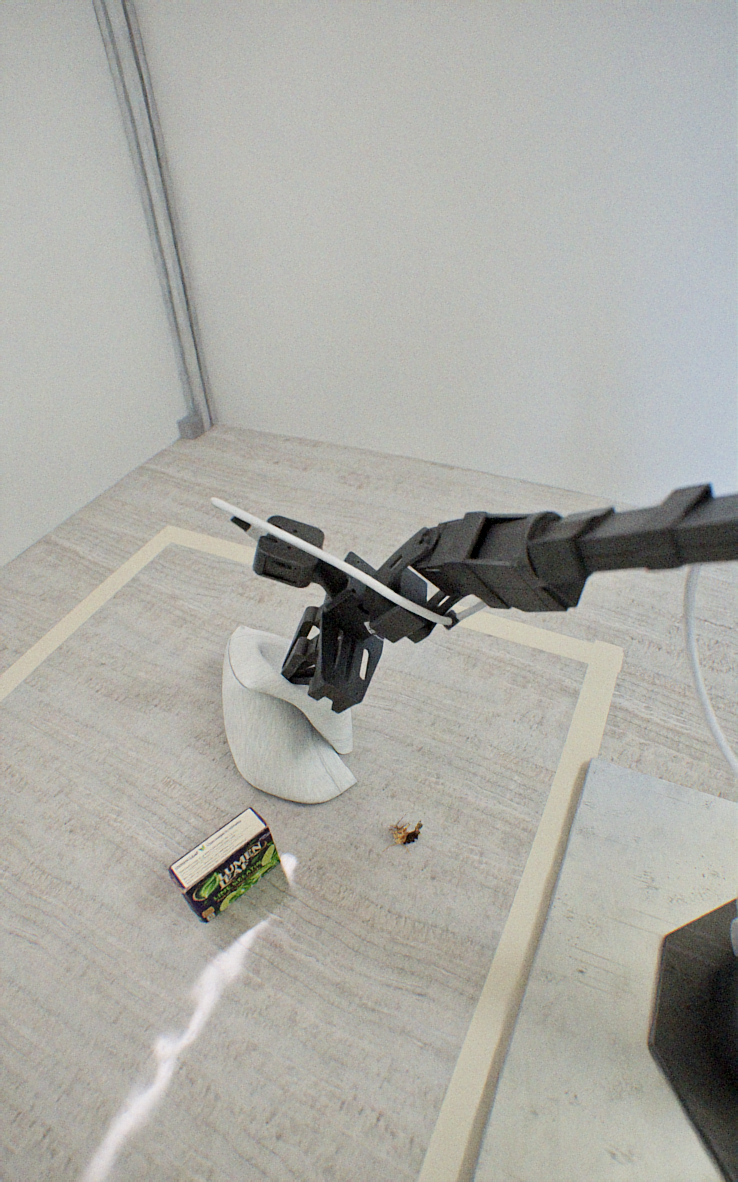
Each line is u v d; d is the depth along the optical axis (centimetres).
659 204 67.4
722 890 47.9
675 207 66.9
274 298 98.6
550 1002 42.6
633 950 45.0
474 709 65.9
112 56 79.6
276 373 108.5
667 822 53.0
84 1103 39.8
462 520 41.5
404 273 86.8
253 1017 43.9
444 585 44.4
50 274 82.1
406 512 94.7
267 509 97.1
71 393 92.0
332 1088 40.2
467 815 56.5
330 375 103.9
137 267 96.0
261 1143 37.9
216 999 44.9
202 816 57.3
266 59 75.1
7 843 55.2
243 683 55.7
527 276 79.6
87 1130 38.7
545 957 45.1
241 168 86.2
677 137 62.7
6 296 77.2
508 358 88.5
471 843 54.3
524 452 97.4
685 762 59.2
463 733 63.6
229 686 57.7
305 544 44.2
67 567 88.3
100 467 102.1
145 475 107.9
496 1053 41.4
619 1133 36.5
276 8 71.1
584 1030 41.0
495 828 55.3
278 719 57.3
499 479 101.2
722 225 65.9
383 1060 41.4
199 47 77.6
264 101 78.6
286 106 77.9
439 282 85.5
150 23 78.4
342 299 93.7
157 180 89.5
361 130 76.1
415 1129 38.2
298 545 44.2
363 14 67.8
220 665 72.2
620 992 42.8
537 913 49.1
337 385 104.7
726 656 69.6
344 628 49.8
